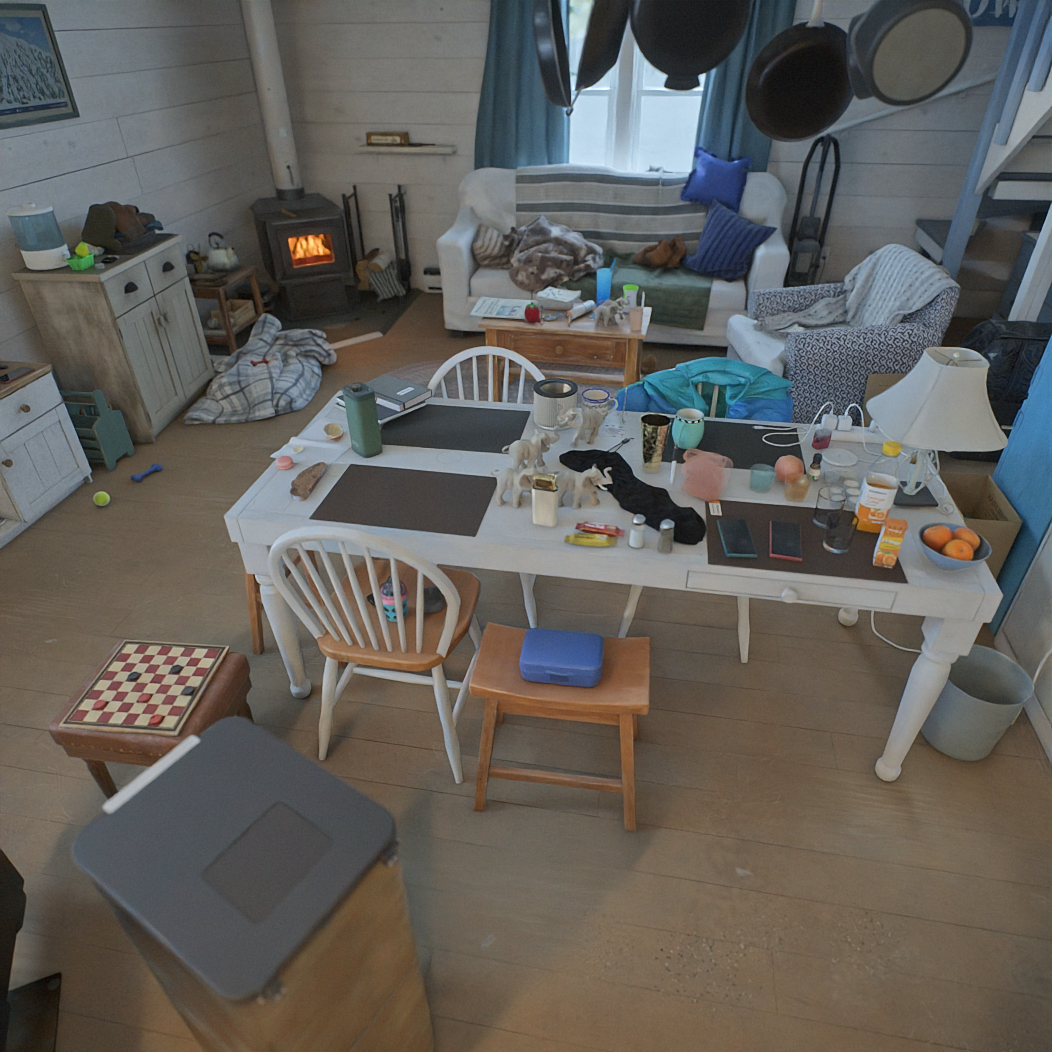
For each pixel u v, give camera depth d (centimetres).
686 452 220.1
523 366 250.9
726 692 241.2
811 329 385.9
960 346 348.9
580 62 164.7
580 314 389.1
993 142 387.0
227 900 102.2
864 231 509.7
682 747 223.4
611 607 276.1
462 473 211.9
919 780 213.0
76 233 380.2
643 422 206.6
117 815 113.1
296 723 232.4
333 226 504.4
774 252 435.0
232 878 104.8
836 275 529.1
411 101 514.5
